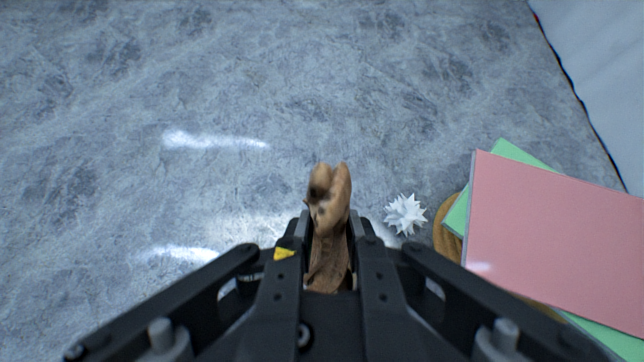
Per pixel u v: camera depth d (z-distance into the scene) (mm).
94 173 404
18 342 305
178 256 354
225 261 88
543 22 605
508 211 271
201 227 373
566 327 58
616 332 232
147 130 443
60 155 416
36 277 337
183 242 363
